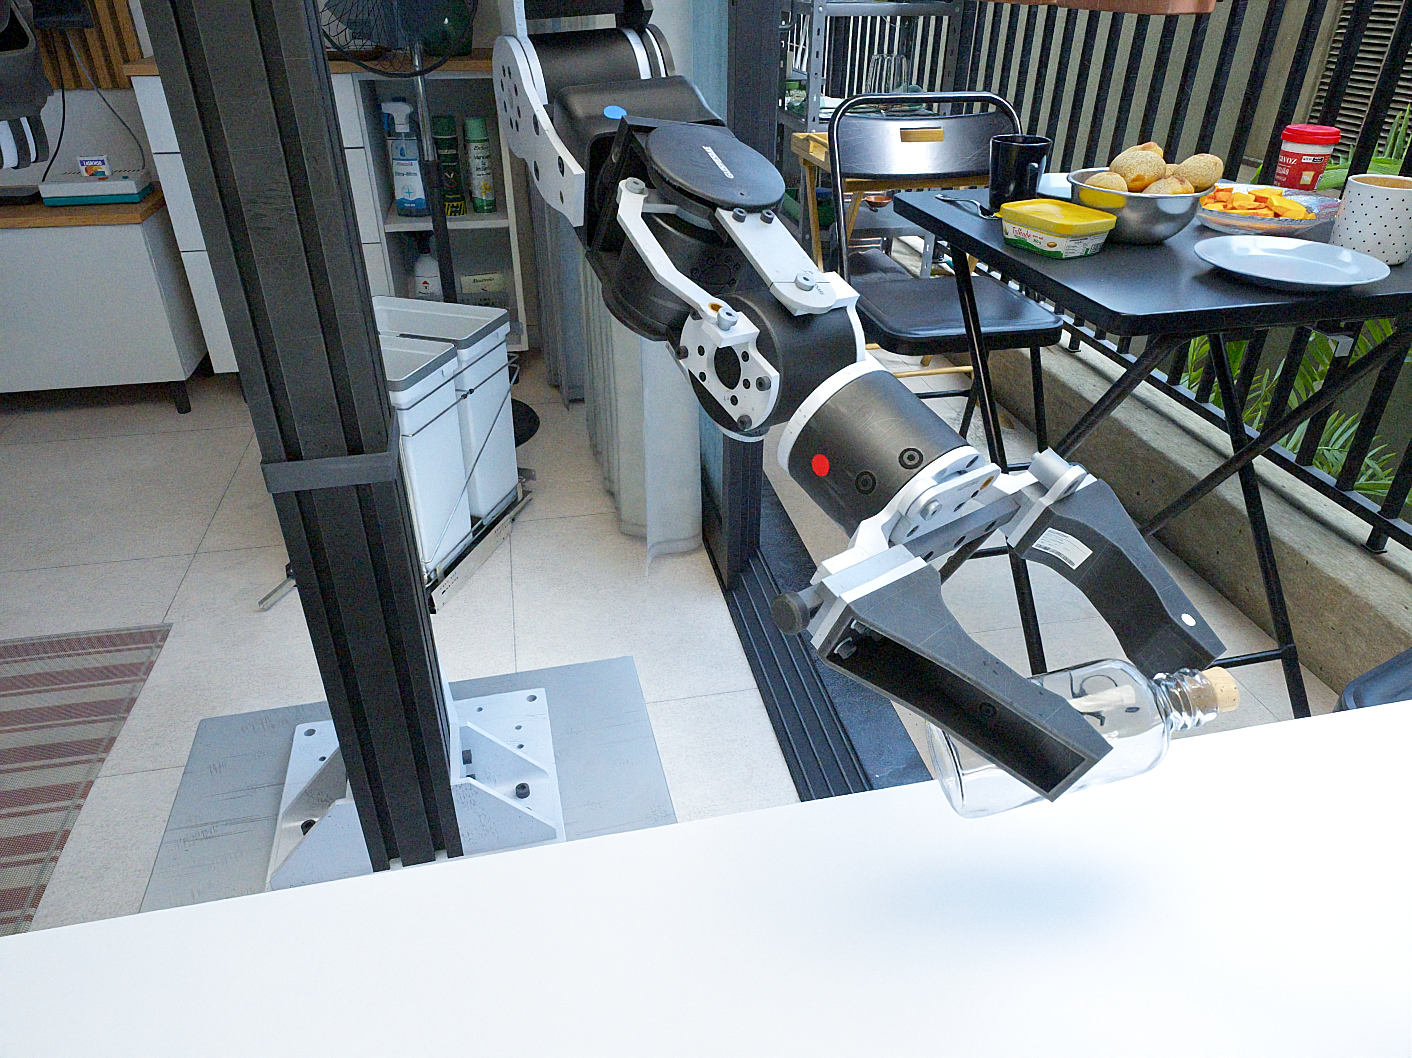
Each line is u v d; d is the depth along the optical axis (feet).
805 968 1.102
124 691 4.933
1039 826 1.285
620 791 2.348
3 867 3.977
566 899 1.181
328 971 1.095
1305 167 4.289
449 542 5.729
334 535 1.667
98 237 7.044
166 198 7.110
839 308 1.251
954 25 7.860
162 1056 1.009
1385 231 3.483
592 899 1.181
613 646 5.323
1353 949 1.127
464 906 1.172
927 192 4.655
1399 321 3.474
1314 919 1.163
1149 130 6.650
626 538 6.320
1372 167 5.698
